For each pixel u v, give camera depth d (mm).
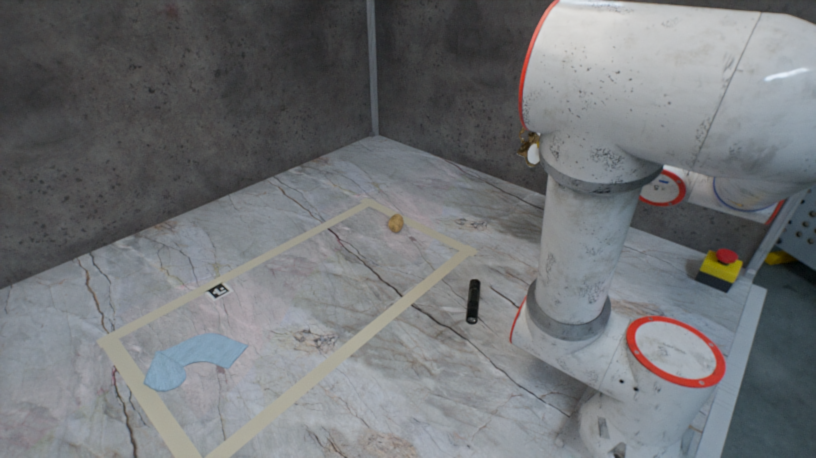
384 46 1515
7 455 677
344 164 1519
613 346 583
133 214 1152
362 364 818
